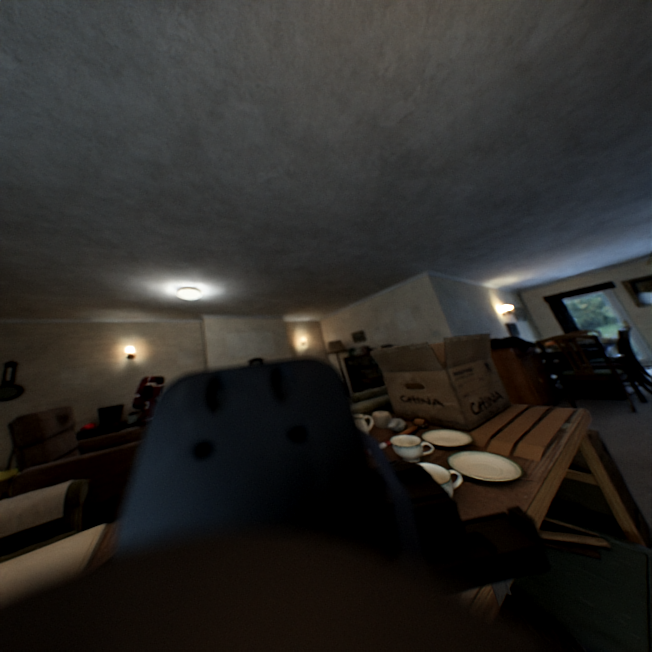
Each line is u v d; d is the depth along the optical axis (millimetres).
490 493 412
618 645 427
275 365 56
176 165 1055
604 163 1419
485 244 2386
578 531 682
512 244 2480
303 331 4959
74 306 2570
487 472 470
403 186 1385
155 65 715
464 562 72
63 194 1127
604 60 865
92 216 1293
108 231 1432
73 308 2625
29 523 805
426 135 1073
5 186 1046
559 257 3139
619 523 689
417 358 822
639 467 1256
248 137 973
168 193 1205
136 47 672
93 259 1712
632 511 821
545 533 667
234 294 2877
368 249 2145
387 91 871
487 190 1527
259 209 1417
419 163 1229
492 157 1255
